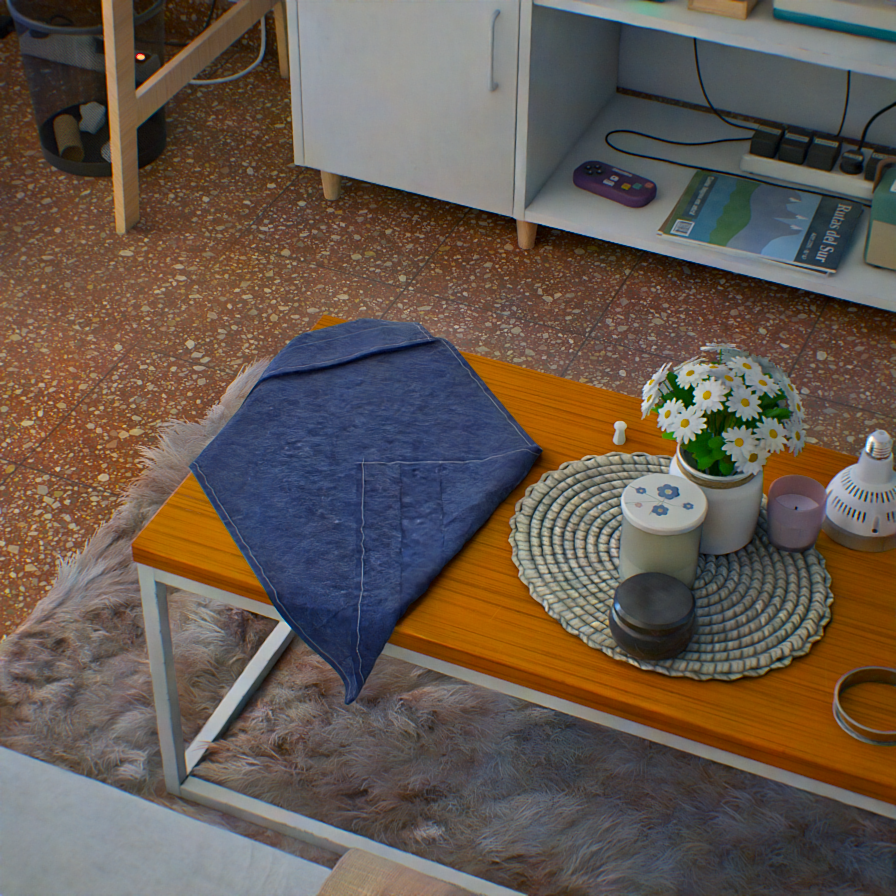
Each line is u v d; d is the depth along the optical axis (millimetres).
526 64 2923
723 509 1956
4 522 2641
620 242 3045
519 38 2907
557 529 2027
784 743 1816
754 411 1888
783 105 3281
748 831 2227
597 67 3239
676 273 3110
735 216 3051
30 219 3215
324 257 3137
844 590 1975
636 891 2131
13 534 2622
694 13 2809
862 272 2961
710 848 2195
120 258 3130
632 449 2144
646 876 2154
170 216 3226
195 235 3183
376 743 2303
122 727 2332
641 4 2829
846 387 2886
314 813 2234
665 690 1867
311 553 2005
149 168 3340
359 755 2297
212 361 2922
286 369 2231
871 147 3245
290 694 2391
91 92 3200
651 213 3083
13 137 3416
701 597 1955
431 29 2955
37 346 2947
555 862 2168
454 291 3067
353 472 2104
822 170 3116
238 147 3396
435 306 3035
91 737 2311
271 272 3103
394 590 1952
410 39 2981
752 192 3105
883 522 2000
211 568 1992
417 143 3091
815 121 3274
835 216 3053
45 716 2325
